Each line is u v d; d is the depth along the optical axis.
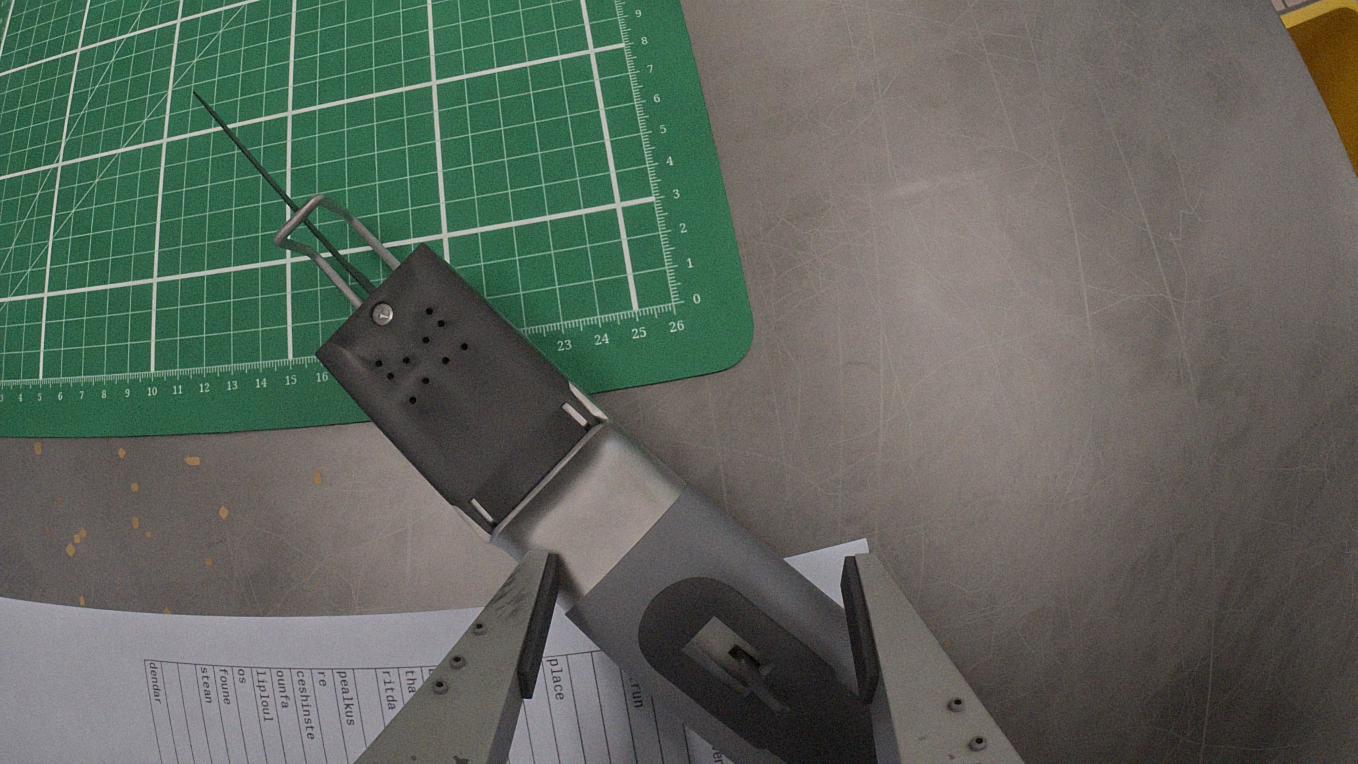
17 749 0.167
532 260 0.214
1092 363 0.176
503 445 0.159
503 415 0.161
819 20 0.233
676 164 0.219
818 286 0.200
